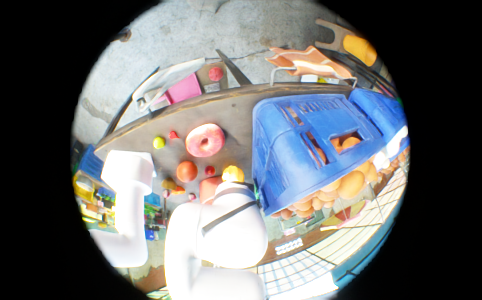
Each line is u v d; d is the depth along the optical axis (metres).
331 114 0.198
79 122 0.474
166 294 1.150
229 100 0.211
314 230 3.904
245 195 0.166
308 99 0.216
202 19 0.428
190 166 0.297
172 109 0.209
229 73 0.828
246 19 0.481
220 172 0.434
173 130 0.230
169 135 0.223
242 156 0.382
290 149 0.157
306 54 0.291
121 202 0.173
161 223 3.199
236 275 0.097
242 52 0.701
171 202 3.038
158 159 0.288
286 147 0.162
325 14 0.364
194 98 0.221
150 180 0.264
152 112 0.212
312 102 0.220
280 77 0.937
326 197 0.200
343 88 0.246
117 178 0.184
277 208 0.222
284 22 0.504
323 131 0.174
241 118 0.255
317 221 4.070
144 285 1.182
